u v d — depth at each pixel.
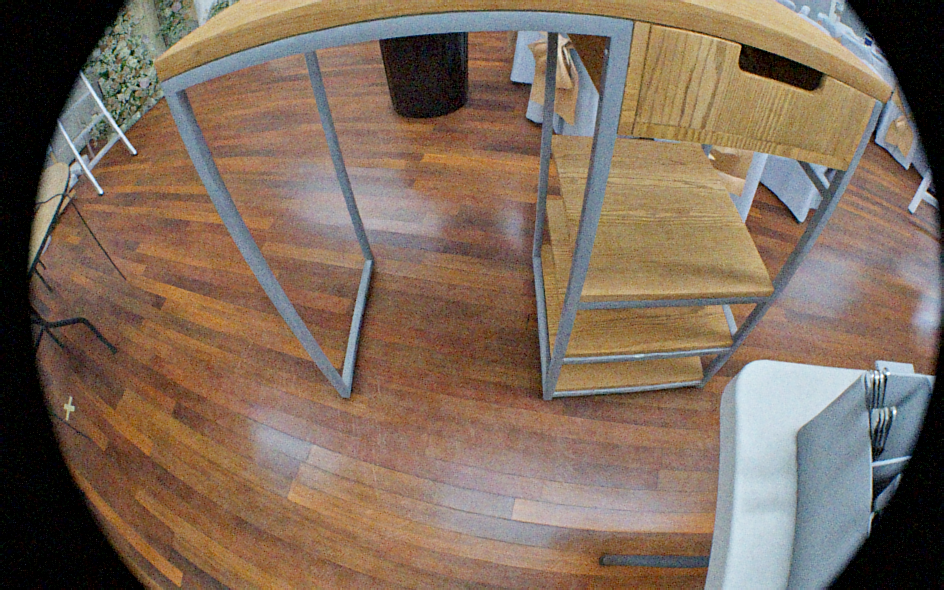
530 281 1.341
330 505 0.917
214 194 0.521
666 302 0.740
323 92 0.890
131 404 1.041
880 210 1.612
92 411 0.993
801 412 0.302
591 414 1.067
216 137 2.095
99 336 1.069
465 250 1.427
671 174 0.929
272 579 0.763
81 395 1.026
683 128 0.447
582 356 0.910
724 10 0.320
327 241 1.477
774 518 0.245
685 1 0.318
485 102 2.057
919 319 1.131
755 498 0.261
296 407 1.087
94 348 1.173
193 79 0.367
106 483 0.828
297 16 0.334
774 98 0.388
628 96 0.421
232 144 2.005
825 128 0.403
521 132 1.866
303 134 1.971
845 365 1.066
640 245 0.789
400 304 1.300
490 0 0.339
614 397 1.092
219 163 1.894
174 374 1.131
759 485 0.267
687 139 0.460
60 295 1.367
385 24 0.355
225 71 0.370
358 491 0.946
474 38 2.723
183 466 0.934
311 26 0.346
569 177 0.916
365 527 0.886
